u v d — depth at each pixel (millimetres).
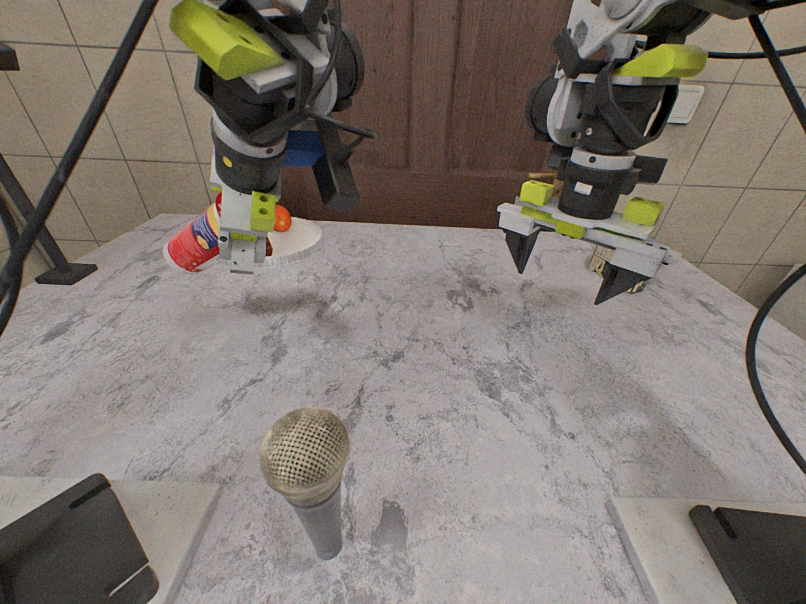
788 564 257
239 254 316
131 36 166
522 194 389
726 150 923
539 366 461
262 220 300
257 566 261
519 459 346
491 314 558
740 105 860
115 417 364
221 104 246
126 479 311
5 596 215
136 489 290
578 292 630
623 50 330
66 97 830
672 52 247
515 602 251
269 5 263
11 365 418
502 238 829
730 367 477
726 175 962
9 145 891
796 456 206
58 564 237
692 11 254
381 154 924
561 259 745
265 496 304
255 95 231
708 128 890
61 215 1003
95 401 380
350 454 342
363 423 373
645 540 275
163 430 354
